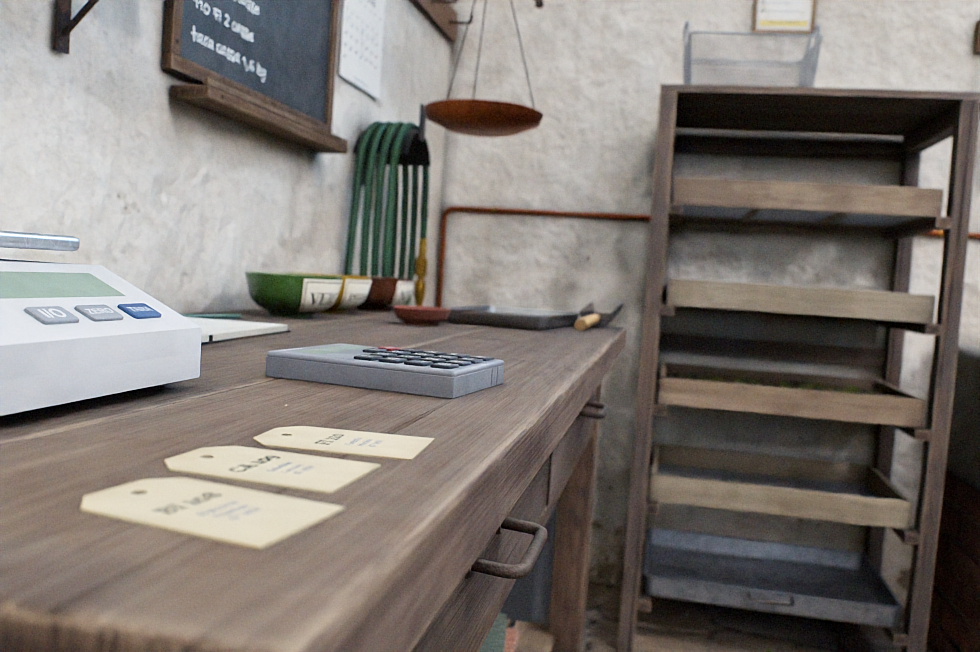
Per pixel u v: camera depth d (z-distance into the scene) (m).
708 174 2.413
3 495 0.279
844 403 1.917
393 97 2.078
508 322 1.357
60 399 0.407
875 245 2.324
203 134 1.261
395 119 2.105
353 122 1.837
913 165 2.229
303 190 1.618
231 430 0.412
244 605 0.204
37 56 0.917
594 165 2.482
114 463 0.332
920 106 1.915
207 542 0.247
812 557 2.347
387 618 0.242
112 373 0.445
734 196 1.949
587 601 2.360
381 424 0.454
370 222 1.989
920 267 2.301
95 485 0.299
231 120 1.337
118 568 0.222
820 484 2.284
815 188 1.908
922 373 2.313
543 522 0.944
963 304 2.281
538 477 0.851
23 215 0.917
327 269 1.761
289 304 1.247
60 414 0.422
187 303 1.255
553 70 2.494
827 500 1.940
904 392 2.008
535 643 1.563
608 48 2.456
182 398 0.495
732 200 1.950
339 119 1.760
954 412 2.109
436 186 2.513
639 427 1.995
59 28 0.935
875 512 1.918
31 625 0.192
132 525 0.258
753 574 2.239
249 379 0.591
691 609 2.347
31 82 0.912
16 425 0.388
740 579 2.194
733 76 2.385
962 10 2.245
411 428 0.448
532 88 2.510
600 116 2.471
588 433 1.469
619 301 2.485
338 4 1.660
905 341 2.318
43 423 0.397
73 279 0.490
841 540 2.381
